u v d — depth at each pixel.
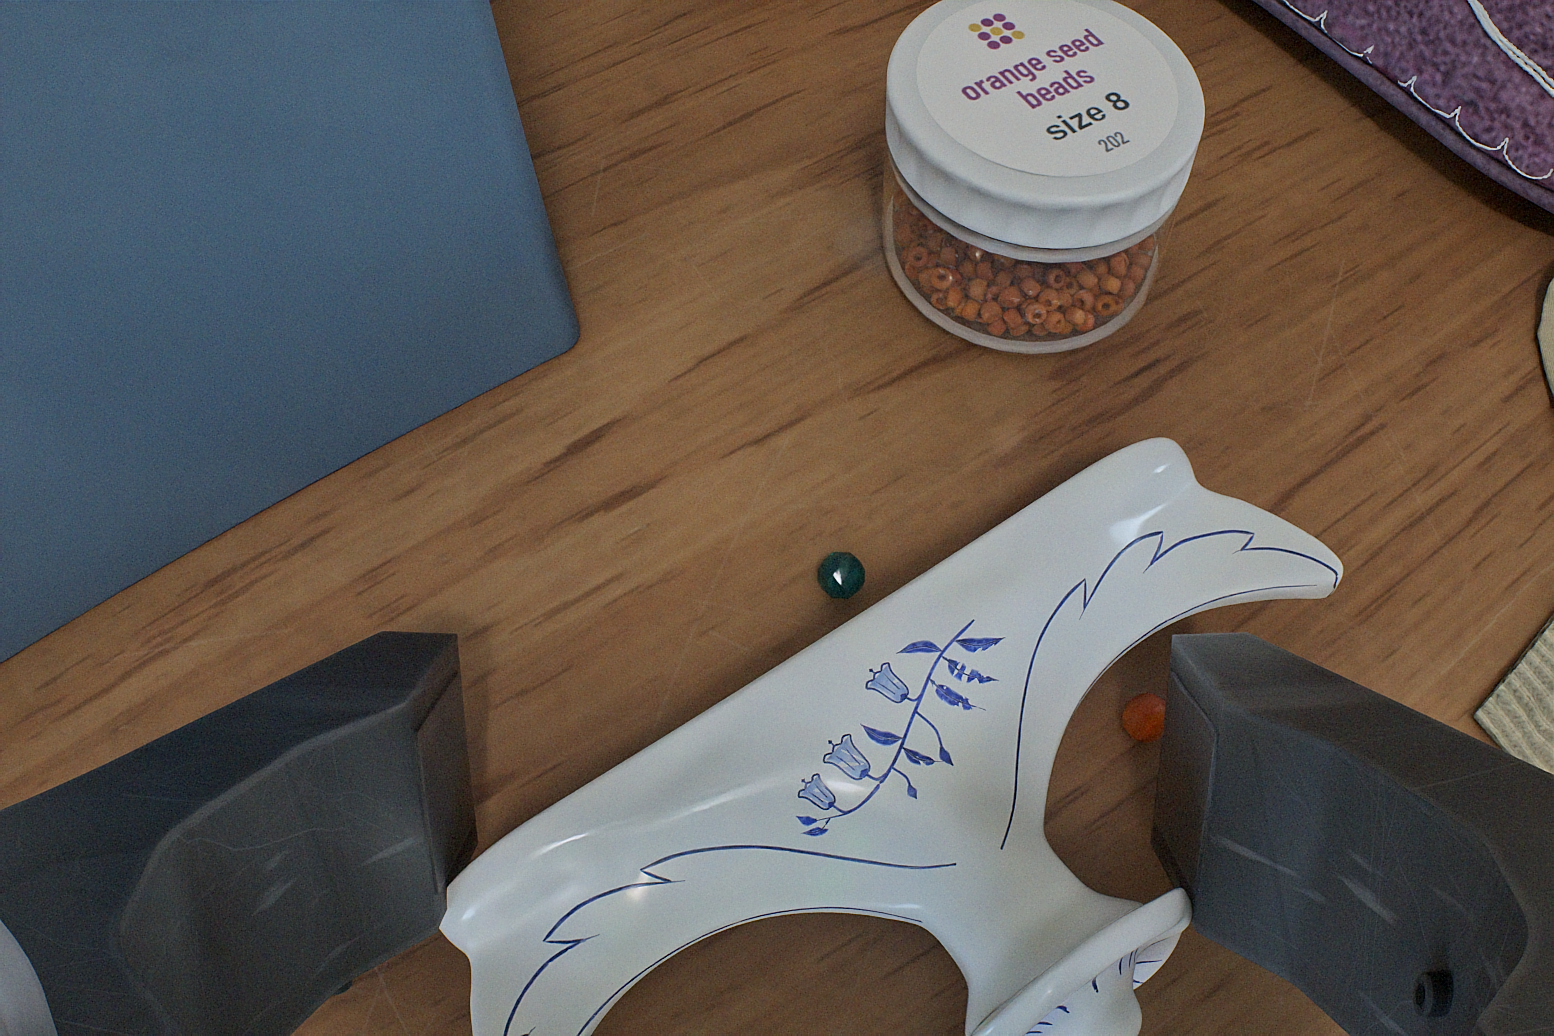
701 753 0.128
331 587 0.160
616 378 0.174
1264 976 0.136
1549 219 0.188
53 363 0.122
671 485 0.166
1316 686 0.119
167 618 0.158
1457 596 0.157
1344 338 0.176
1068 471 0.167
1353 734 0.108
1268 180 0.190
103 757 0.149
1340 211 0.187
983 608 0.134
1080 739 0.150
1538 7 0.166
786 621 0.158
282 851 0.101
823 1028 0.135
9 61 0.092
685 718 0.152
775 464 0.168
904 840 0.126
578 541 0.163
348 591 0.160
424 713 0.121
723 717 0.130
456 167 0.137
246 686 0.154
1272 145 0.193
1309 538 0.145
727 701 0.131
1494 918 0.081
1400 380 0.173
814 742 0.128
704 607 0.159
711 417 0.171
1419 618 0.156
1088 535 0.140
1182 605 0.143
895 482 0.166
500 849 0.124
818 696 0.130
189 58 0.105
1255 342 0.176
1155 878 0.142
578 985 0.124
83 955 0.068
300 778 0.104
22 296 0.113
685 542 0.163
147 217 0.116
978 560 0.138
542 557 0.162
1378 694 0.117
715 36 0.205
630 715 0.152
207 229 0.122
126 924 0.074
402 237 0.141
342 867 0.109
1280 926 0.112
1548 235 0.186
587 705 0.153
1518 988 0.067
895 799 0.127
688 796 0.125
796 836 0.127
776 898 0.128
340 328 0.146
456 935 0.126
